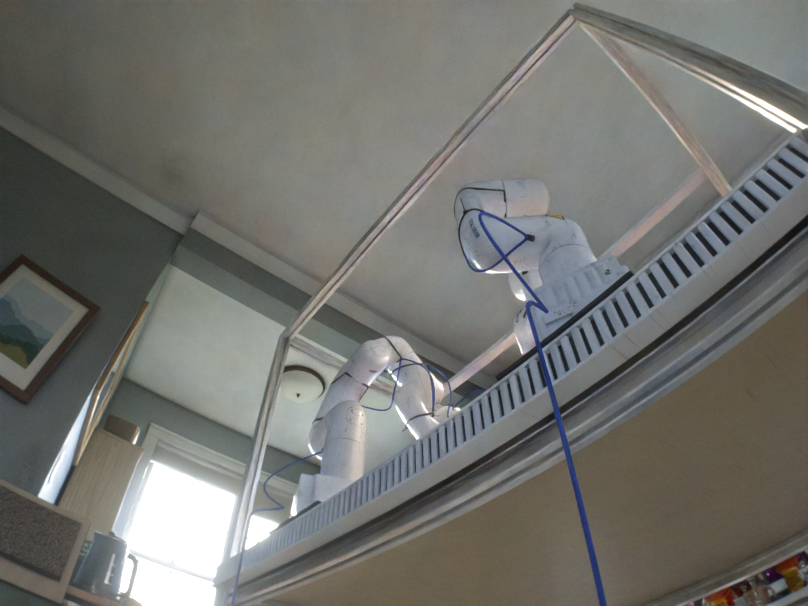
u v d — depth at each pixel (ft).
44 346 4.637
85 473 6.318
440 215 7.537
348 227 7.677
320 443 3.095
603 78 6.098
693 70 1.582
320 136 6.718
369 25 5.744
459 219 2.449
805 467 1.783
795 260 0.922
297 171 7.060
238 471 10.502
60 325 4.924
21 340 4.474
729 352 1.244
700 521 2.044
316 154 6.893
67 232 5.879
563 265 1.884
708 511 1.971
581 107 6.383
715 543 2.302
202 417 10.883
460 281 8.344
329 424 2.959
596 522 1.932
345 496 1.854
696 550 2.342
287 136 6.708
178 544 8.787
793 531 2.386
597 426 1.284
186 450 9.994
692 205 7.311
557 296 1.605
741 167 6.819
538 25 5.694
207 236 7.438
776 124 6.296
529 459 1.356
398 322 8.940
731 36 5.532
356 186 7.226
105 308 5.611
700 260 1.041
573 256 1.896
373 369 3.530
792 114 1.045
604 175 7.041
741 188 1.011
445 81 6.218
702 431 1.500
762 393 1.380
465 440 1.447
